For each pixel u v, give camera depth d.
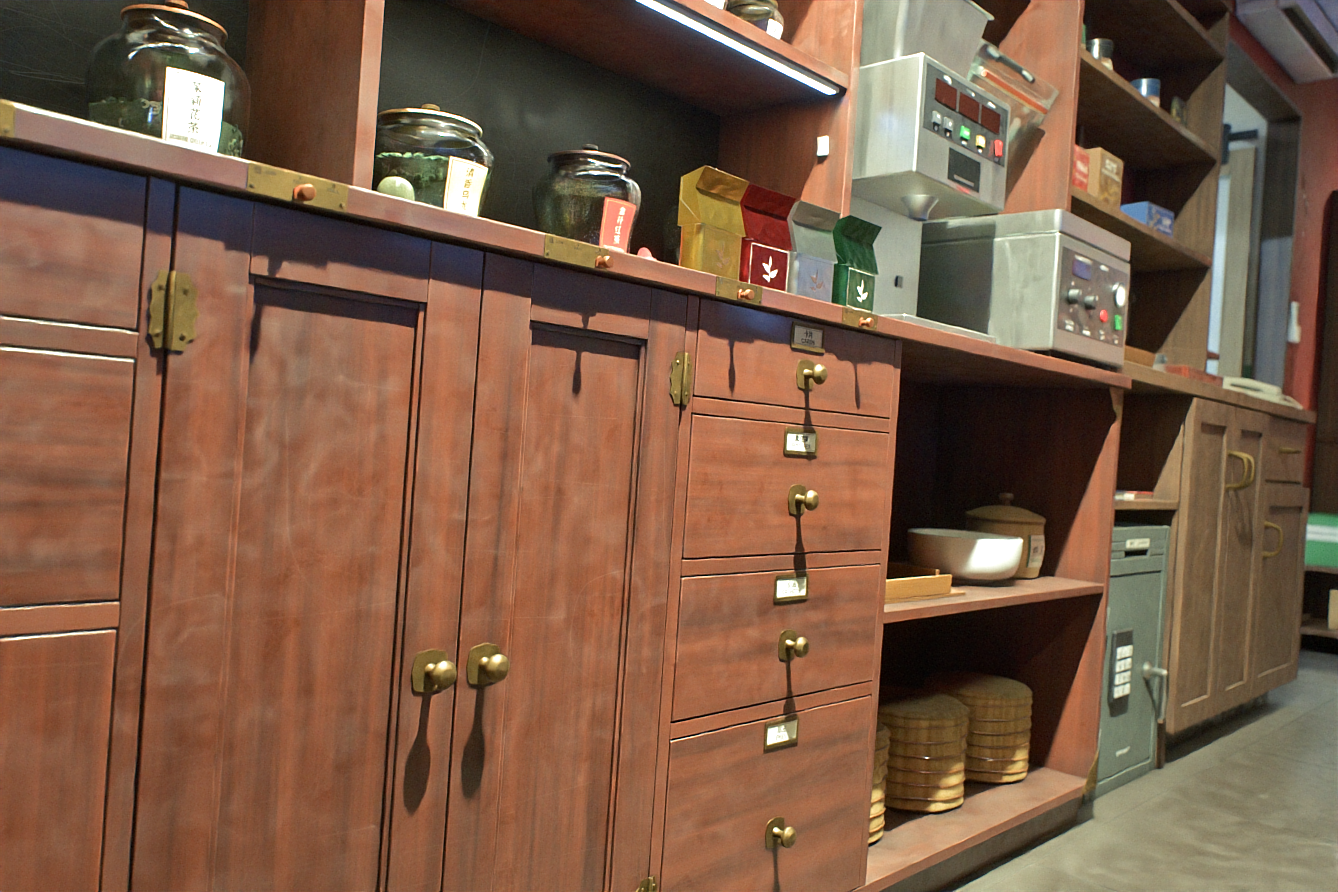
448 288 0.916
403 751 0.906
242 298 0.786
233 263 0.780
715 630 1.194
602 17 1.348
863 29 1.628
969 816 1.756
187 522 0.765
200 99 0.939
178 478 0.759
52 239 0.694
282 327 0.817
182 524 0.763
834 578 1.358
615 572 1.087
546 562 1.020
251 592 0.809
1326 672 3.850
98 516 0.722
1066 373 1.808
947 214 1.760
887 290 1.753
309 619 0.845
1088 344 1.875
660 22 1.352
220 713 0.792
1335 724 3.014
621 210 1.315
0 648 0.683
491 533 0.962
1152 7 2.587
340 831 0.874
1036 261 1.794
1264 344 4.281
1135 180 3.025
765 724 1.268
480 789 0.967
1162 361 2.364
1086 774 2.017
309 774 0.851
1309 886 1.781
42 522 0.697
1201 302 2.882
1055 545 2.080
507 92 1.413
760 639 1.254
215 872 0.799
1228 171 4.331
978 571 1.807
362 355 0.868
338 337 0.851
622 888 1.106
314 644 0.849
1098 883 1.733
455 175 1.135
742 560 1.223
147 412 0.743
